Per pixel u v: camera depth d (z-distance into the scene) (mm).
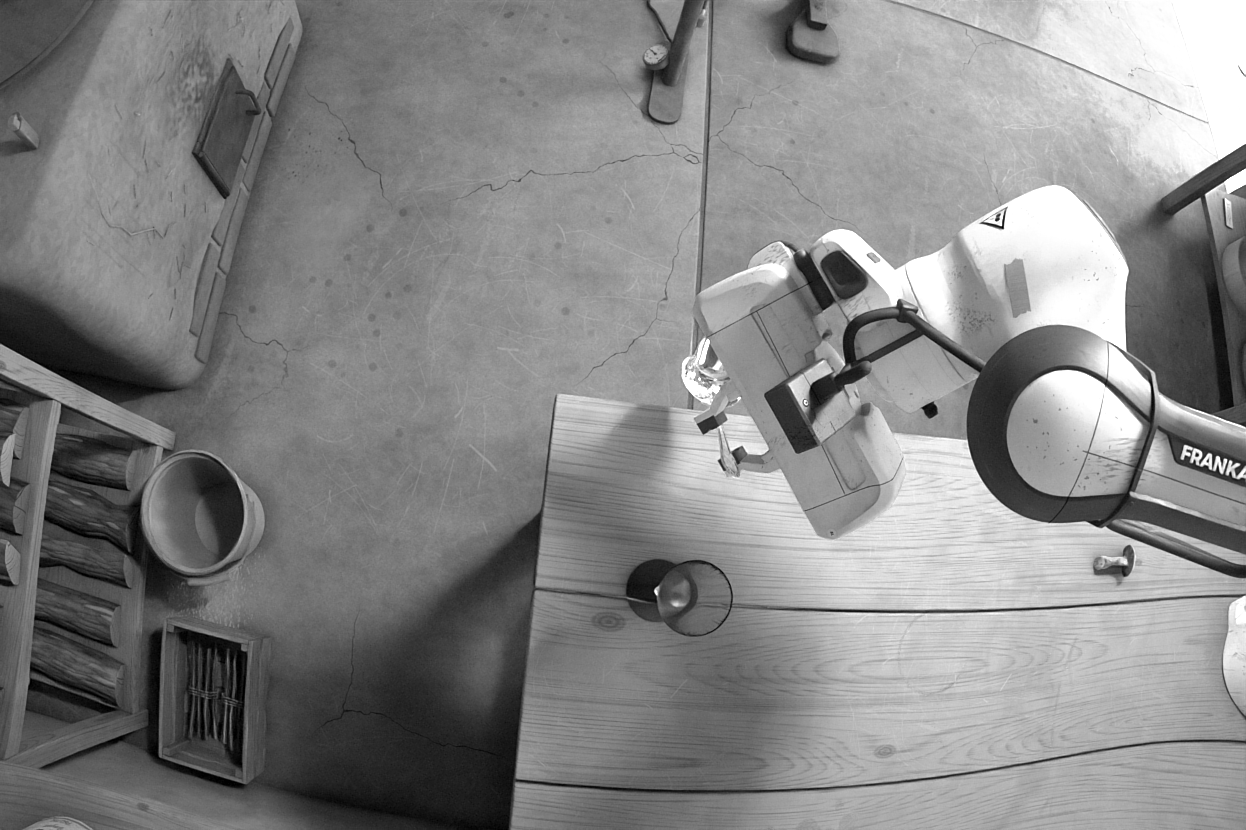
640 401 1585
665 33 1824
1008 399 333
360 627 1407
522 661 1424
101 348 1149
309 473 1476
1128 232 1870
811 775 627
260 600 1396
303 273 1584
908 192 1795
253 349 1529
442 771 1346
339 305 1574
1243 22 2267
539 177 1698
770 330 514
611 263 1660
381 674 1387
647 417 703
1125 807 634
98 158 952
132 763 1158
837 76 1868
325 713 1351
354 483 1481
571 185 1700
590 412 699
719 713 637
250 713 1228
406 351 1563
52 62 907
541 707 625
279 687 1353
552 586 655
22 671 861
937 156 1838
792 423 440
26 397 966
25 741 893
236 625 1376
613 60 1804
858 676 656
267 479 1463
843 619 670
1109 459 303
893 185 1795
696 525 681
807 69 1862
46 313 975
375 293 1589
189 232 1333
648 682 639
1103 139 1955
